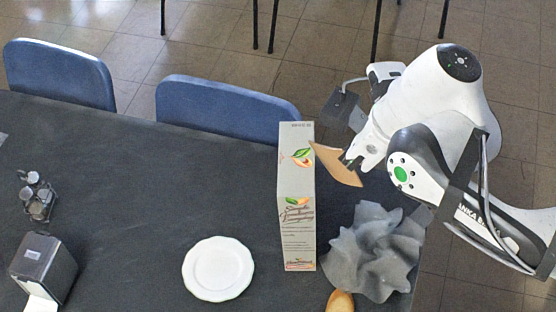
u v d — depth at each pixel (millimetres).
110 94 1751
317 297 1361
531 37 2875
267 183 1548
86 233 1484
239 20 3022
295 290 1373
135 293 1384
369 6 3042
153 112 2691
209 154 1610
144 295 1380
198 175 1572
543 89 2671
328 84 2738
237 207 1510
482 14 2982
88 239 1473
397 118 886
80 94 1842
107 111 1718
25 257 1285
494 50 2828
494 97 2654
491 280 2145
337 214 1485
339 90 1010
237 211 1503
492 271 2165
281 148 1211
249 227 1475
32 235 1317
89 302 1373
